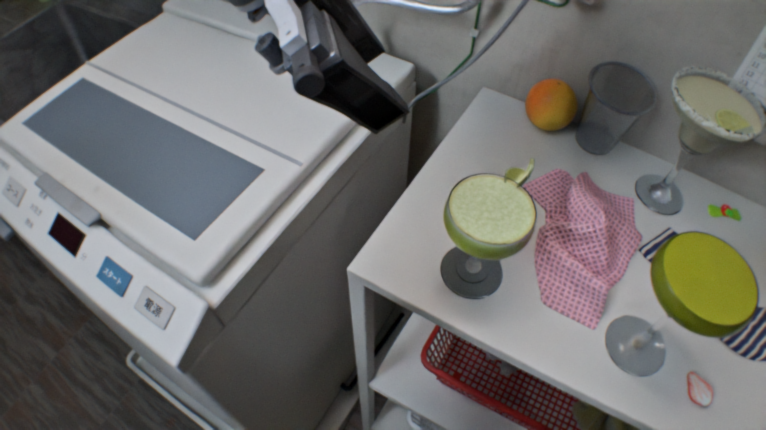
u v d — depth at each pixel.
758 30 0.466
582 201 0.542
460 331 0.498
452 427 0.803
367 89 0.258
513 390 0.844
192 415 1.198
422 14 0.717
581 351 0.480
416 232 0.572
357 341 0.705
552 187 0.615
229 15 0.823
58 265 0.561
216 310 0.519
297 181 0.601
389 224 0.579
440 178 0.625
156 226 0.541
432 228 0.576
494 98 0.729
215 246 0.525
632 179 0.631
